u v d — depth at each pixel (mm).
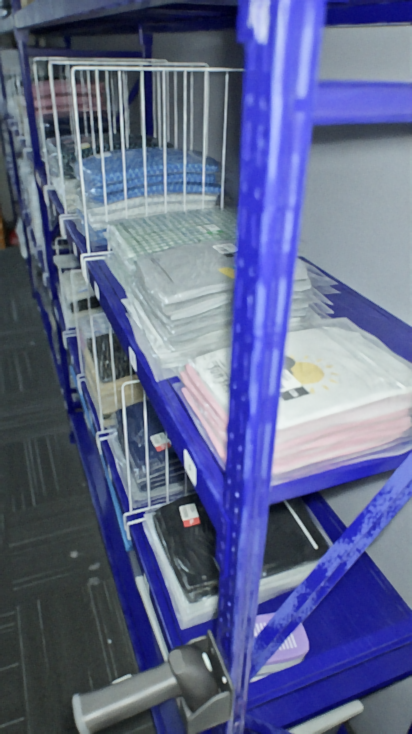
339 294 1089
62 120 2172
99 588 2077
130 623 1755
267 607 1114
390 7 839
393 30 977
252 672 716
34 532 2307
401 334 941
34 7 1320
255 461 486
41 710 1691
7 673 1788
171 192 1311
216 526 606
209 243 930
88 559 2193
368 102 392
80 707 620
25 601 2021
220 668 678
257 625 958
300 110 338
